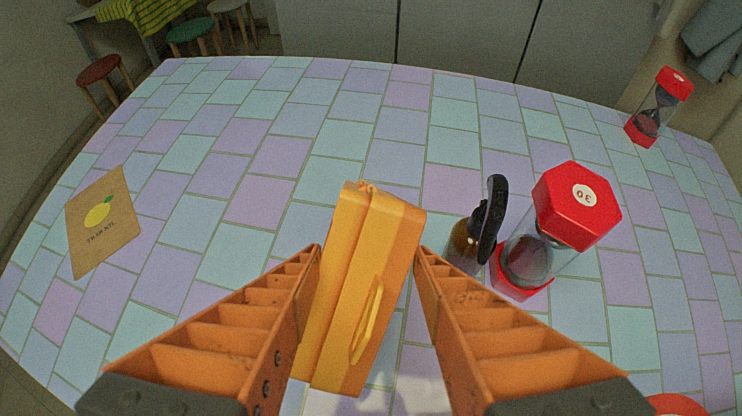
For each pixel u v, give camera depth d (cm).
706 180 48.8
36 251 35.4
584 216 22.6
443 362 9.2
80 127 159.0
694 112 102.3
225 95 57.2
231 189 43.6
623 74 60.2
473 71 70.9
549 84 68.6
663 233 40.8
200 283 35.2
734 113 91.7
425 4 59.5
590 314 33.7
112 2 118.5
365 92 57.4
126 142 49.8
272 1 205.3
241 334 7.8
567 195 23.8
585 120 56.2
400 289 15.2
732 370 26.6
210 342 7.8
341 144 49.1
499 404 5.4
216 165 46.3
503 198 24.5
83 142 159.2
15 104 105.9
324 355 15.2
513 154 49.1
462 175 46.1
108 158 47.4
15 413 65.4
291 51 74.2
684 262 37.6
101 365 27.7
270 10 211.9
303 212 41.6
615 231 40.9
